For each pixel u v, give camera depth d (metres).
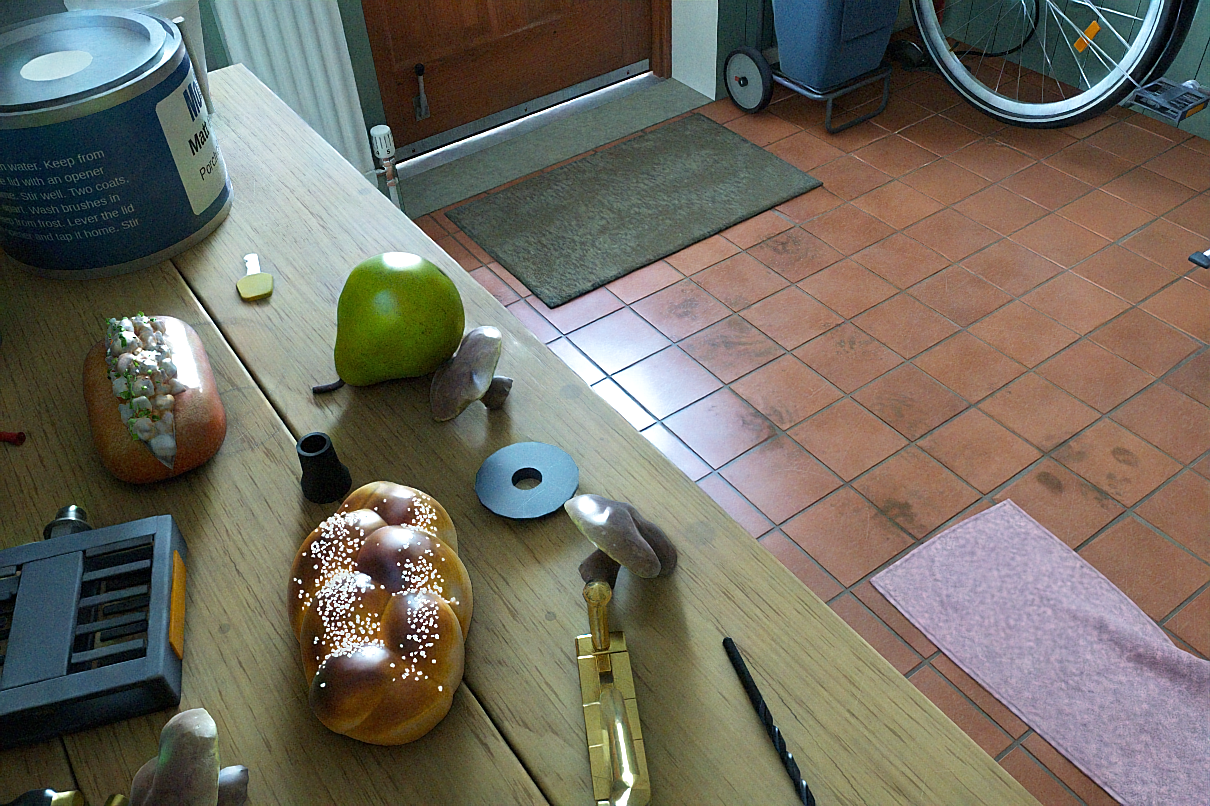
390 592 0.427
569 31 2.618
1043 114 2.368
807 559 1.595
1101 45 2.566
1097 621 1.463
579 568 0.454
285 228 0.698
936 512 1.651
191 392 0.526
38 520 0.512
